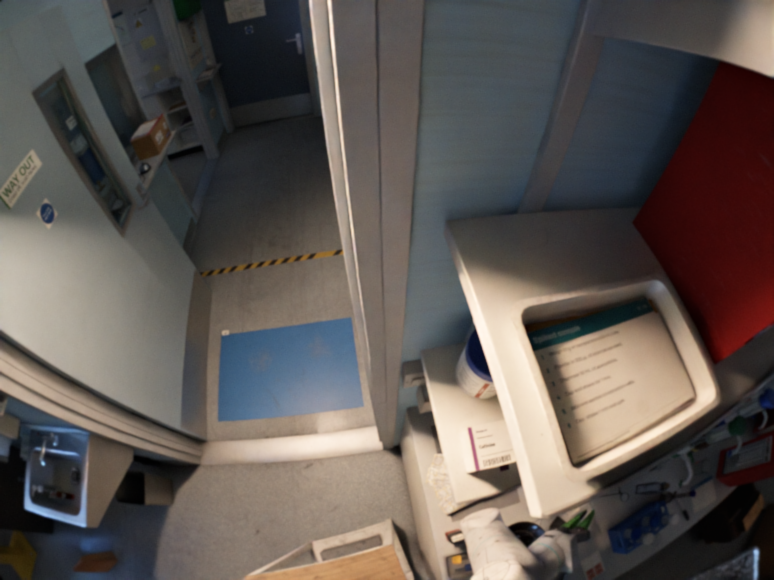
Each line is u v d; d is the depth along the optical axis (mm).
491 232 309
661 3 103
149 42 2264
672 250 270
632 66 199
